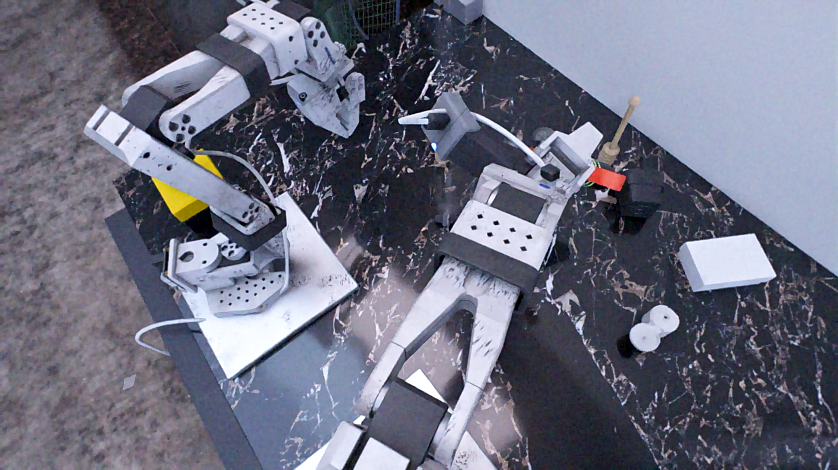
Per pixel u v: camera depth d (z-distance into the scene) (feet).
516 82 2.138
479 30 2.321
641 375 1.495
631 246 1.713
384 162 1.962
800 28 1.274
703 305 1.593
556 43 2.063
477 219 0.840
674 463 1.373
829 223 1.526
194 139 2.082
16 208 4.891
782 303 1.581
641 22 1.658
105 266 4.500
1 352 4.144
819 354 1.496
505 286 0.787
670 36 1.598
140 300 4.307
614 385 1.485
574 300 1.627
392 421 0.671
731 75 1.504
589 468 1.379
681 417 1.430
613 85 1.934
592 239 1.735
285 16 1.151
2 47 6.159
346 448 0.635
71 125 5.419
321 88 1.395
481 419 1.459
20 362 4.090
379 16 6.045
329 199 1.888
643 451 1.392
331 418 1.486
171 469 3.609
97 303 4.318
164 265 1.467
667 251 1.695
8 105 5.633
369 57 2.273
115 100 5.576
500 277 0.771
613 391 1.477
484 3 2.310
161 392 3.895
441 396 1.467
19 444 3.764
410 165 1.946
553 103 2.065
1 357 4.122
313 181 1.935
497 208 0.874
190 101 1.007
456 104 1.045
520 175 1.022
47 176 5.074
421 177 1.914
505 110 2.061
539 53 2.192
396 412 0.676
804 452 1.369
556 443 1.415
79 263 4.532
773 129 1.495
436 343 1.582
